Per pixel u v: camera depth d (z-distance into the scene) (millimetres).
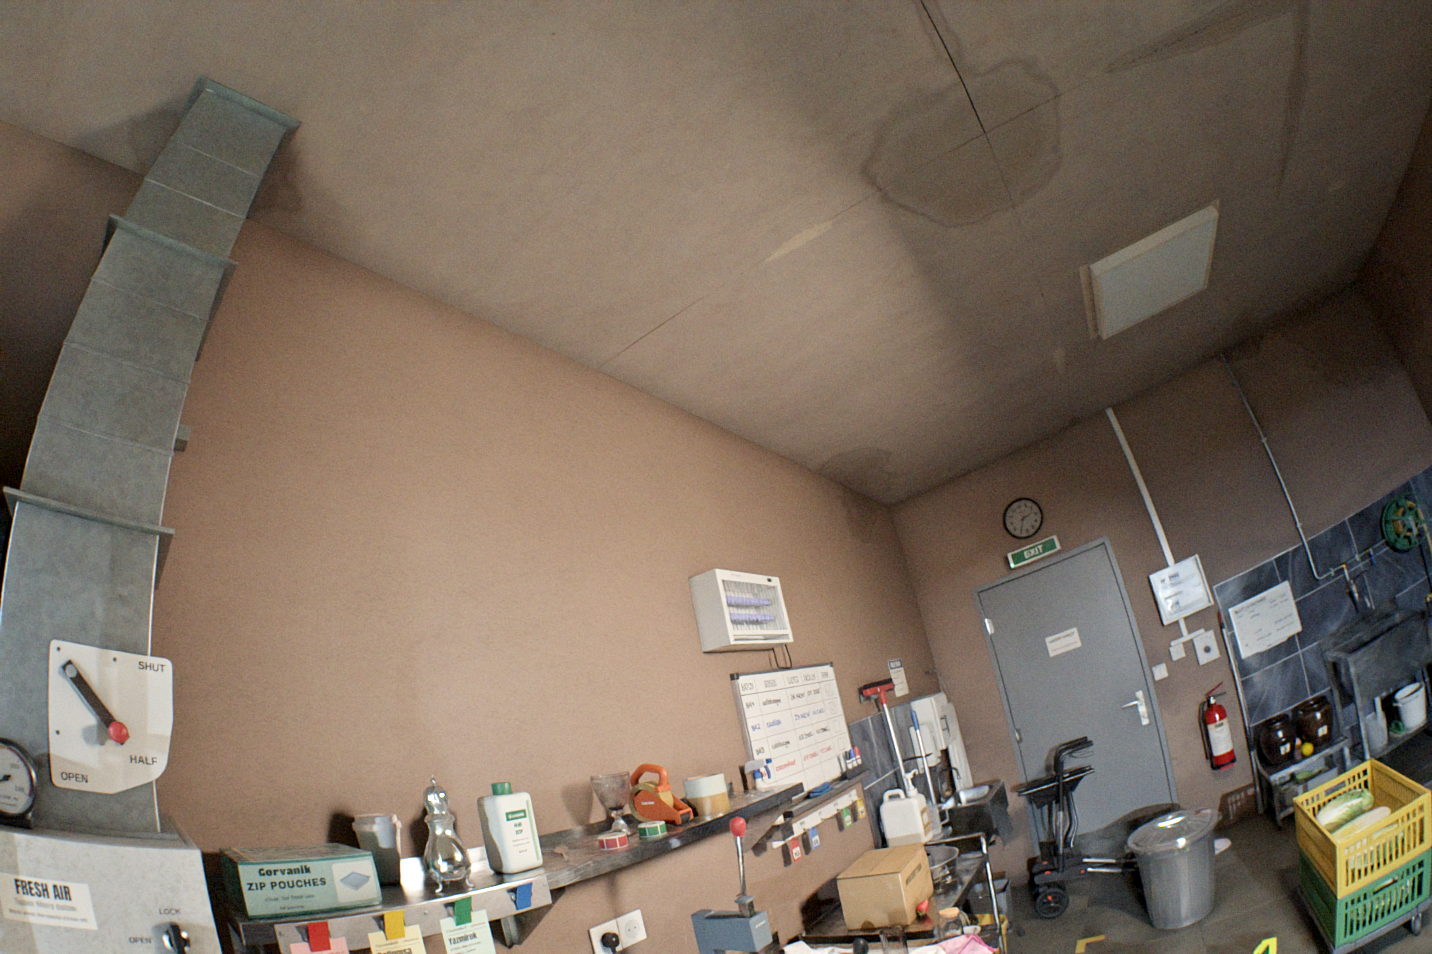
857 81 1167
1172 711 2688
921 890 1569
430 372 1441
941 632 3746
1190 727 2585
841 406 2640
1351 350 2276
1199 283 2045
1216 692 2541
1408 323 1793
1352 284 2277
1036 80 1171
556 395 1817
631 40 1000
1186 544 2883
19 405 560
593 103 1123
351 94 930
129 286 595
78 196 701
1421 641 1454
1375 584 1971
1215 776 2383
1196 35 969
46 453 442
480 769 1107
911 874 1551
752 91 1165
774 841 1594
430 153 1128
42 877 214
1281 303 2419
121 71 619
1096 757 2904
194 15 616
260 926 467
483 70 983
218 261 735
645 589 1786
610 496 1834
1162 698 2751
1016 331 2304
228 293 1012
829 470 3315
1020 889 2833
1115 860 2342
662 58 1053
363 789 887
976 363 2501
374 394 1274
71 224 686
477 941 691
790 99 1197
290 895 540
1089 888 2419
